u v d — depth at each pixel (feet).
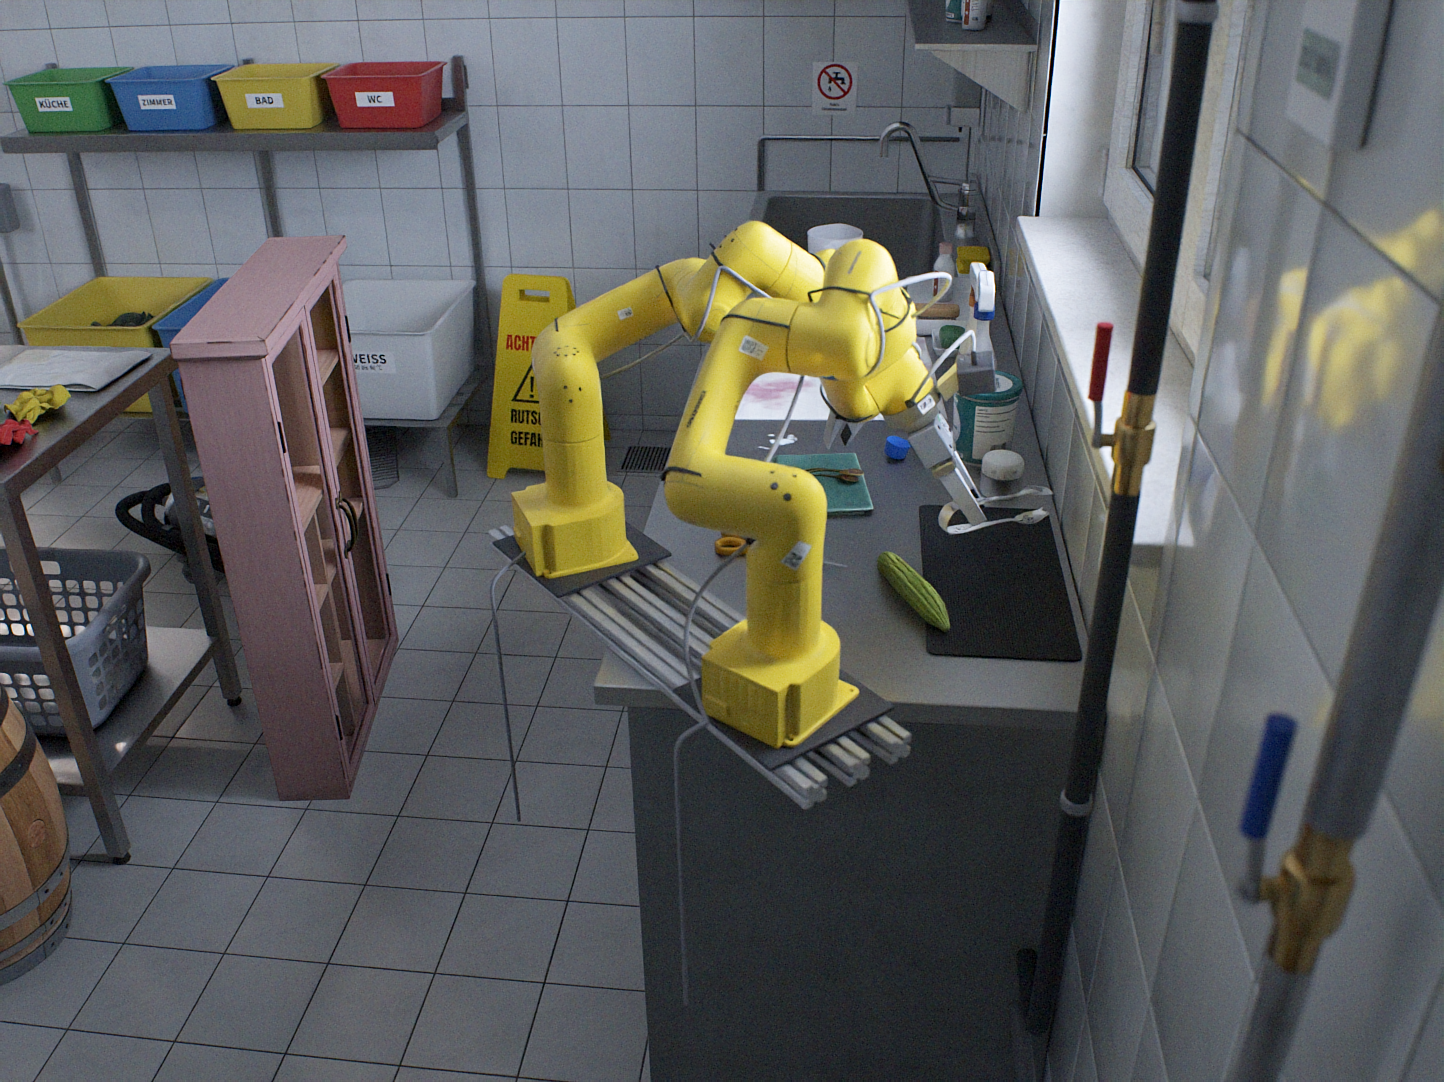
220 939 7.794
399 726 9.653
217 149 12.089
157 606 11.210
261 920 7.931
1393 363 2.351
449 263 13.578
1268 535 3.042
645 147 12.741
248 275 8.281
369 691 9.615
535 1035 7.145
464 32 12.386
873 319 4.517
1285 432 2.948
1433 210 2.196
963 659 5.132
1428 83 2.224
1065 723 4.857
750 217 10.915
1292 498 2.883
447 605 11.147
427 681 10.159
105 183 13.563
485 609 11.087
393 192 13.261
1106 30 6.937
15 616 11.100
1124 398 3.749
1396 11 2.368
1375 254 2.452
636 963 7.597
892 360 4.976
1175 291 5.495
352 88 11.779
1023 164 8.047
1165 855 3.868
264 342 7.210
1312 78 2.614
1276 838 2.883
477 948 7.716
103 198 13.650
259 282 8.143
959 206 10.204
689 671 4.614
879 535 6.032
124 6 12.613
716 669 4.512
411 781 9.092
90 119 12.231
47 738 8.505
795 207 11.615
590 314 5.565
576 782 9.056
